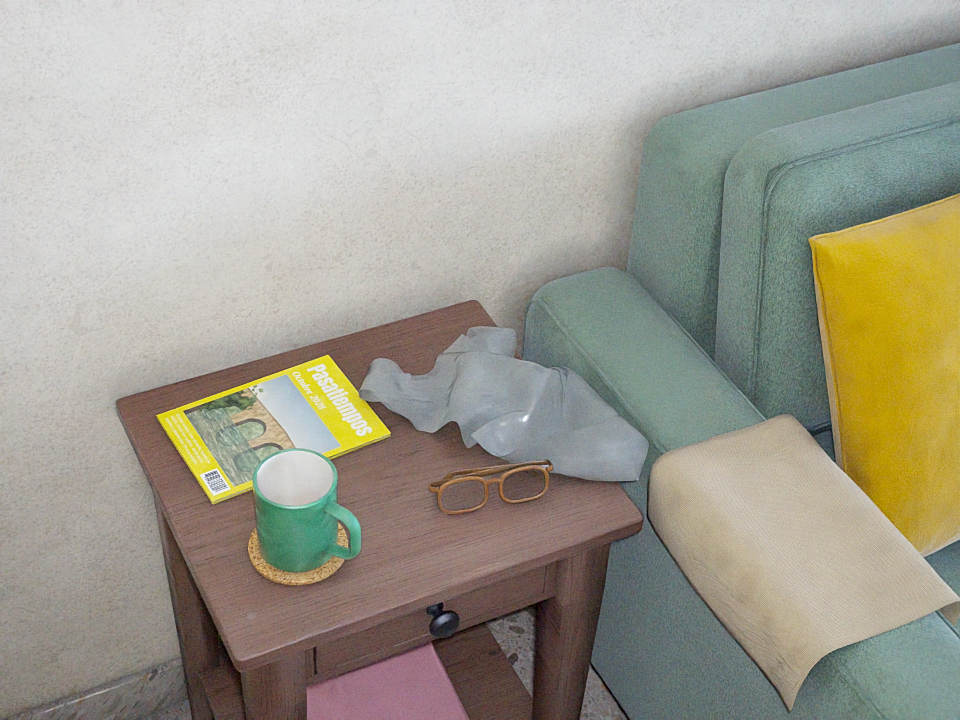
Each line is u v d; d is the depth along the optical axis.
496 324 1.864
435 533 1.606
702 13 1.812
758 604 1.538
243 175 1.658
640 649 1.847
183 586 1.869
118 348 1.724
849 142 1.714
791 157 1.688
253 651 1.483
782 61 1.919
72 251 1.619
